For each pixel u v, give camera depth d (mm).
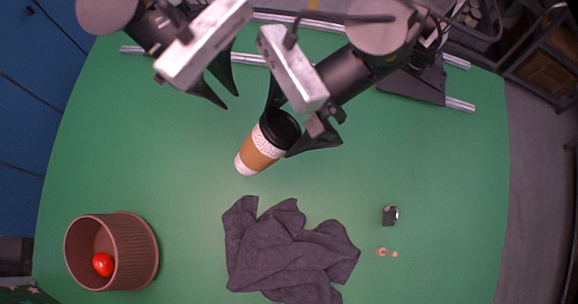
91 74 782
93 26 185
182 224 658
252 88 729
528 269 1260
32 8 689
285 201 647
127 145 714
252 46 760
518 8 1303
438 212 629
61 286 627
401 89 680
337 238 608
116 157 708
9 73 692
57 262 645
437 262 600
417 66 649
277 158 417
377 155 671
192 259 638
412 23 245
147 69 766
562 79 1198
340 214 645
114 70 776
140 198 678
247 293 614
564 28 1036
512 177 1420
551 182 1378
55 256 650
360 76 305
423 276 595
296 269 561
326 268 609
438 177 649
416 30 253
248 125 706
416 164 660
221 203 665
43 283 629
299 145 362
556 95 1361
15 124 789
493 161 647
